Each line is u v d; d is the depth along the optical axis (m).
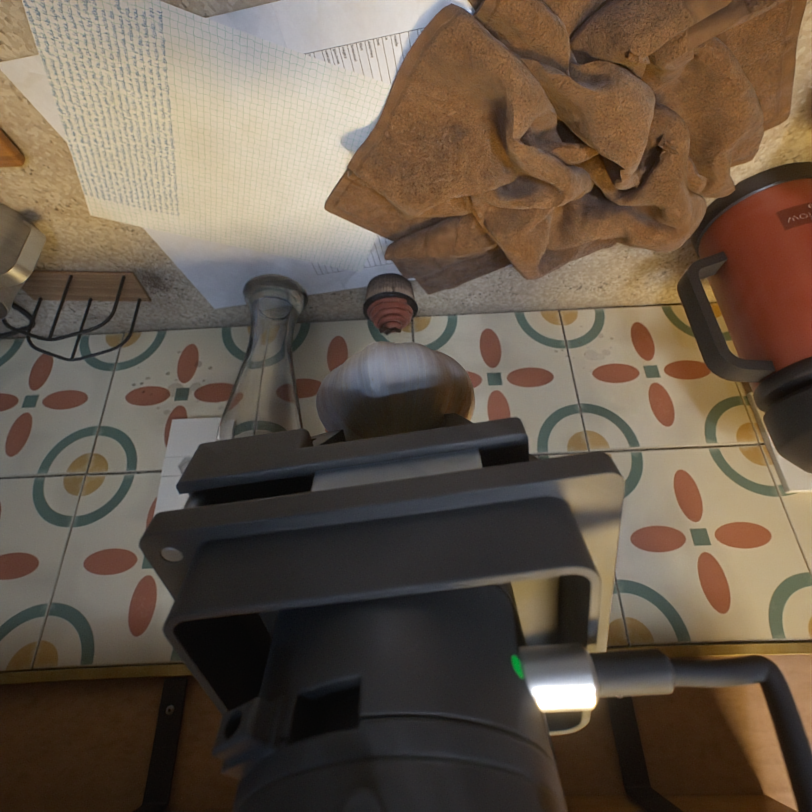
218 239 0.498
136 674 0.461
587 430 0.554
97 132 0.388
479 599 0.092
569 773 0.422
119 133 0.389
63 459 0.564
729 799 0.400
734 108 0.357
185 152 0.406
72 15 0.317
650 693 0.086
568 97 0.325
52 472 0.557
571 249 0.470
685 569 0.484
